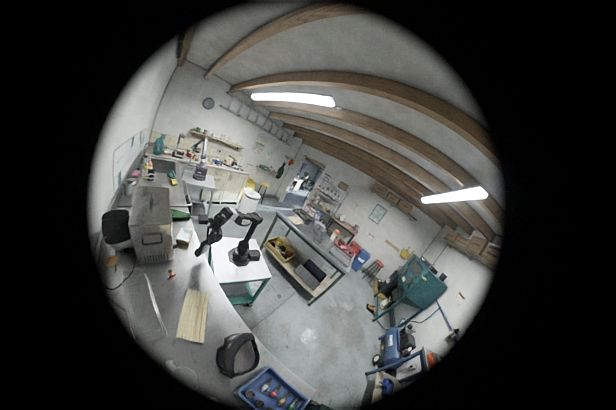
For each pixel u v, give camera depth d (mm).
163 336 187
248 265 979
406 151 1229
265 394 175
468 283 666
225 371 186
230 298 1017
